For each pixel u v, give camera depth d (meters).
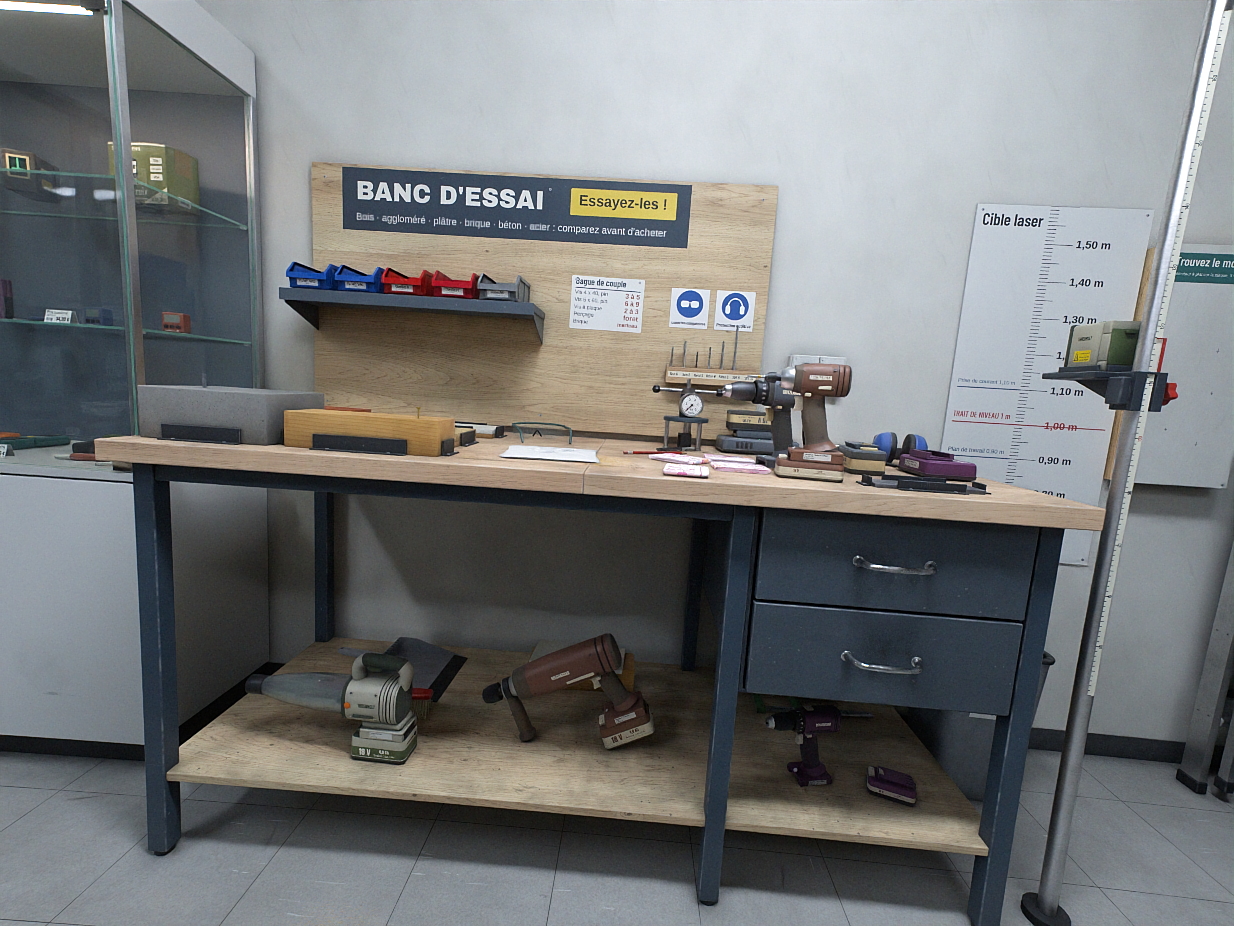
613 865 1.219
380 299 1.466
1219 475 1.558
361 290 1.477
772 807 1.162
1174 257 0.980
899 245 1.576
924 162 1.546
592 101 1.564
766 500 0.984
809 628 1.041
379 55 1.575
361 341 1.658
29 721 1.395
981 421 1.622
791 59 1.527
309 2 1.566
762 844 1.303
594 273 1.602
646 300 1.605
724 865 1.238
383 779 1.172
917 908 1.169
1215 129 1.505
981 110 1.523
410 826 1.290
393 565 1.769
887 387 1.628
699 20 1.525
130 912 1.063
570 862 1.220
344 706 1.203
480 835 1.277
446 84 1.576
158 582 1.103
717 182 1.576
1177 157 0.974
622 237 1.585
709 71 1.540
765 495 0.982
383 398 1.678
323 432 1.071
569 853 1.243
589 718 1.428
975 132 1.530
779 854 1.278
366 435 1.068
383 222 1.610
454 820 1.315
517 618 1.773
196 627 1.506
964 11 1.494
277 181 1.632
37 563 1.340
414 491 1.058
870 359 1.620
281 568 1.788
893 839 1.104
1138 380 1.006
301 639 1.817
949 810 1.191
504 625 1.779
